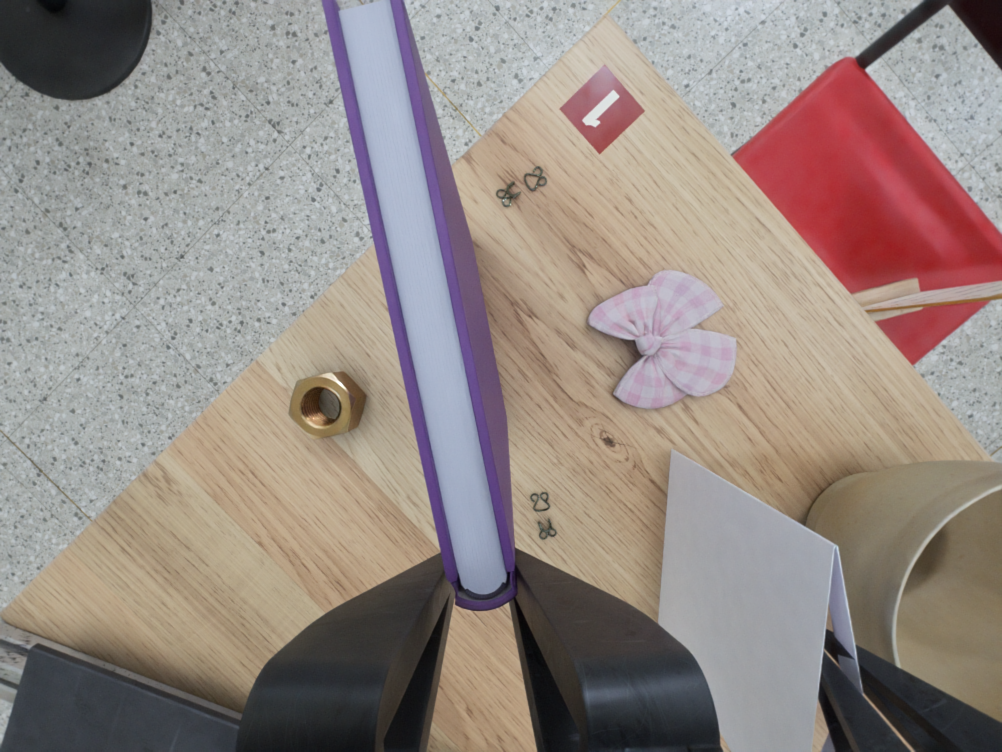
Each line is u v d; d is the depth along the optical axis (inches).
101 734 12.10
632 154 11.66
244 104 39.86
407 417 12.49
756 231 11.75
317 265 41.02
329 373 11.45
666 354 11.53
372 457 12.63
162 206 40.93
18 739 12.19
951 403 40.54
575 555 12.73
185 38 39.48
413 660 2.97
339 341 12.34
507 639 13.03
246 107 39.88
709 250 11.83
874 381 12.02
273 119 39.91
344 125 39.78
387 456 12.61
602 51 11.44
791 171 21.42
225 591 13.14
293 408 11.48
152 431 42.98
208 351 42.08
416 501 12.71
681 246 11.84
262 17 39.12
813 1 37.72
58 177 40.95
